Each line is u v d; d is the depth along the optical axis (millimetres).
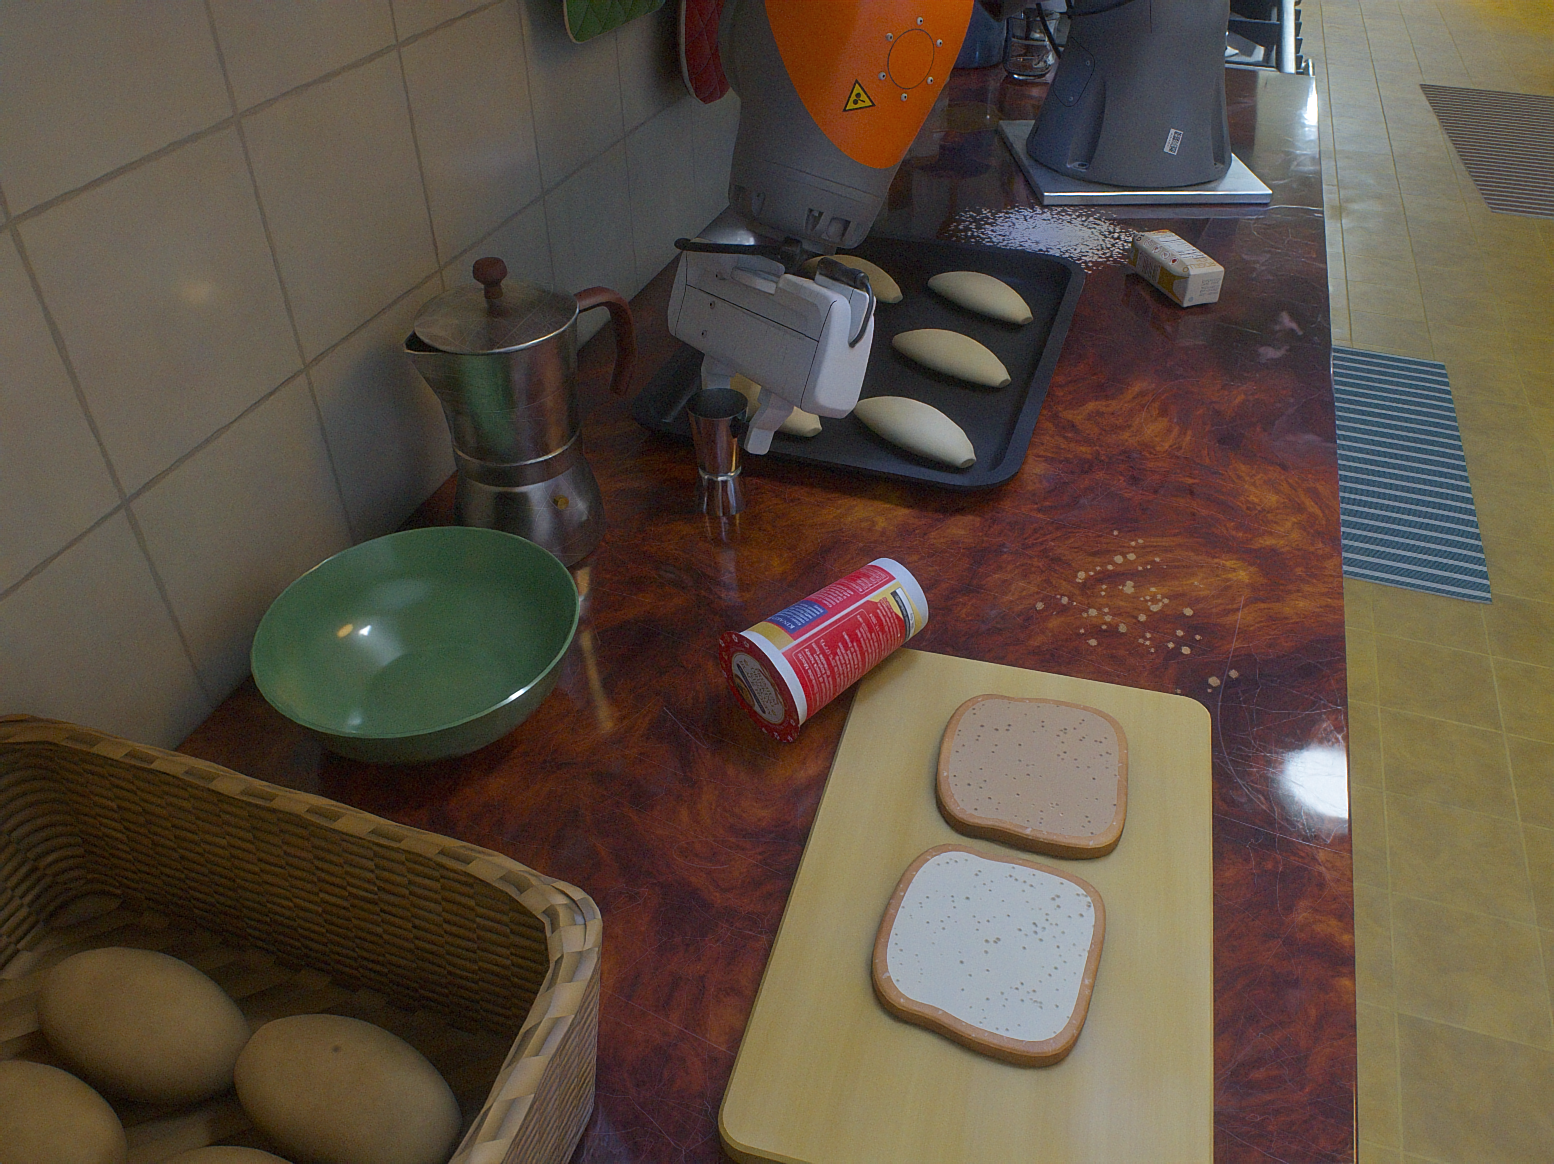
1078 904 550
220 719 683
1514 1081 1429
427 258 798
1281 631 739
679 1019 532
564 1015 403
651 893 587
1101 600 764
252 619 705
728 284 810
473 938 480
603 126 995
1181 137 1285
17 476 530
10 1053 510
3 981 536
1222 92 1304
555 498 762
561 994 407
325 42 660
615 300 764
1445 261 3385
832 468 874
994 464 883
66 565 567
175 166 579
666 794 638
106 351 564
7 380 515
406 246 773
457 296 716
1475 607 2152
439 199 797
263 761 657
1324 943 560
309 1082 451
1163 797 615
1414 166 4024
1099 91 1288
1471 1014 1504
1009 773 616
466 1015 514
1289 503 850
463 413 719
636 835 616
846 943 546
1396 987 1538
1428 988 1535
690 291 845
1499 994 1526
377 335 764
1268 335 1058
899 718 662
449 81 779
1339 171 3975
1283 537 817
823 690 641
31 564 547
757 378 773
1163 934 548
